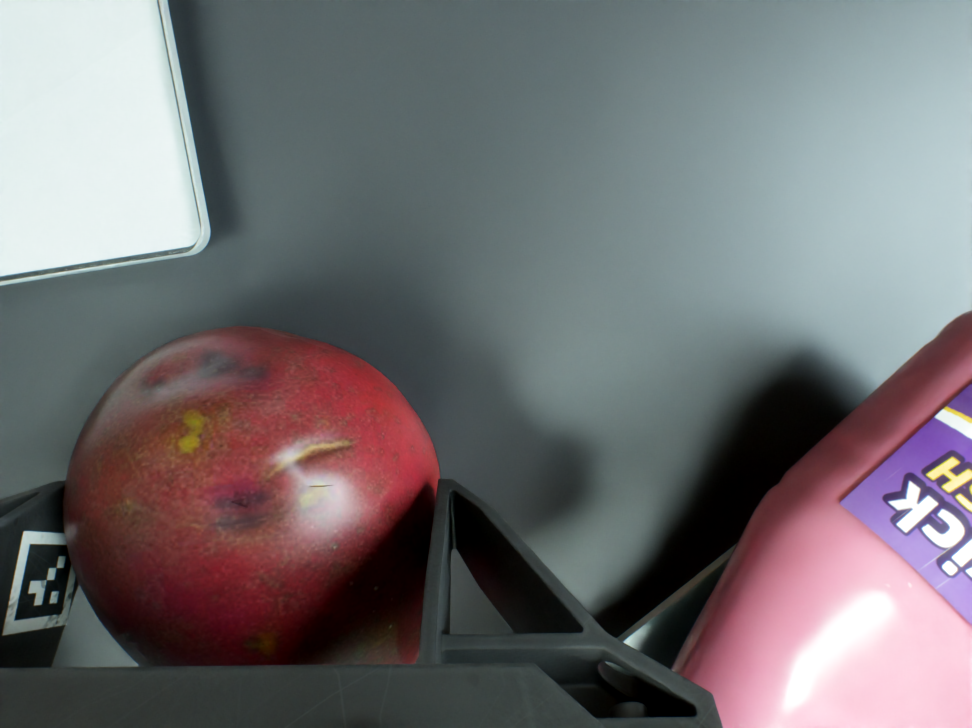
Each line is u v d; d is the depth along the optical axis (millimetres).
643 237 165
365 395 120
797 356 168
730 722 118
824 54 163
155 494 99
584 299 166
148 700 51
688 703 83
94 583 102
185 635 101
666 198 165
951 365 121
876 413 127
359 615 110
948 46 163
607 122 163
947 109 164
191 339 122
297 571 103
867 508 114
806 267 167
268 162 162
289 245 164
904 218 166
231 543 100
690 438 170
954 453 112
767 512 131
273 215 163
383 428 118
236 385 110
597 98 163
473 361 167
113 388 116
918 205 166
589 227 165
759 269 167
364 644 112
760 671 118
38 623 111
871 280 167
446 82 162
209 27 160
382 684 52
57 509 117
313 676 53
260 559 101
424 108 162
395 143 162
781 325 168
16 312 164
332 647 108
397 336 166
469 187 164
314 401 112
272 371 114
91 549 101
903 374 130
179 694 51
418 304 166
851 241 166
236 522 101
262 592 101
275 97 161
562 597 95
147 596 99
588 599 172
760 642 119
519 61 162
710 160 164
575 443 169
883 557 112
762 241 166
